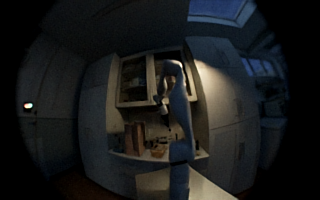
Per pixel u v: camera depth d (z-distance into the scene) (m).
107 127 0.734
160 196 0.180
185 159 0.192
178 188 0.161
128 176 0.501
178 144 0.232
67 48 0.846
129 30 0.963
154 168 0.521
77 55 1.129
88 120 0.802
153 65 0.961
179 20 0.806
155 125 1.137
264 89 0.707
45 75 0.523
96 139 0.712
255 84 0.812
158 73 1.193
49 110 0.598
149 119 1.179
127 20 0.777
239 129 0.419
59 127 0.721
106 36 0.971
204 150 0.535
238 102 0.476
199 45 0.697
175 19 0.797
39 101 0.445
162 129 1.101
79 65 1.243
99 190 0.483
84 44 0.961
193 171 0.313
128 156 0.586
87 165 0.657
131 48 1.390
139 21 0.825
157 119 1.152
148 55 1.021
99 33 0.867
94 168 0.626
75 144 0.935
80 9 0.384
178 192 0.151
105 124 0.725
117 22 0.774
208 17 0.752
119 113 1.016
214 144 0.461
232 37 0.840
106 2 0.442
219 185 0.314
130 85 1.067
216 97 0.548
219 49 0.630
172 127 1.076
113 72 0.952
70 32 0.608
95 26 0.719
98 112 0.783
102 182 0.553
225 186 0.285
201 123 0.665
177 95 0.281
